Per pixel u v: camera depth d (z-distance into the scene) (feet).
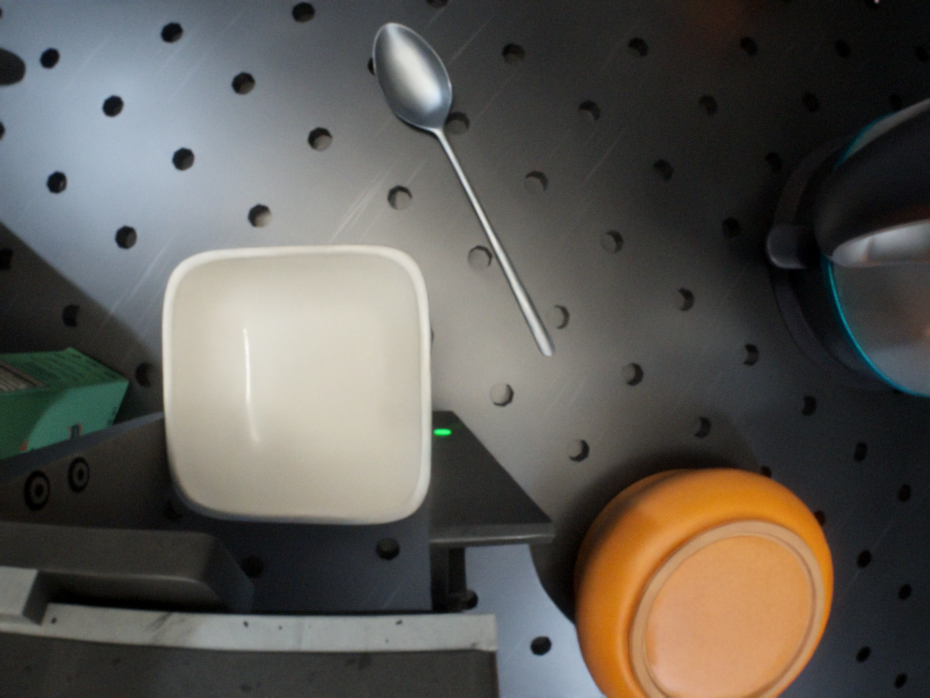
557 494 0.969
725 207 0.994
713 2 0.988
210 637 0.222
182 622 0.225
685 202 0.985
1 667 0.198
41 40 0.861
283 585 0.922
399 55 0.908
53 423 0.694
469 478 0.343
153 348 0.895
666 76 0.979
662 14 0.977
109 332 0.886
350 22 0.919
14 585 0.211
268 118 0.908
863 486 1.036
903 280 0.702
